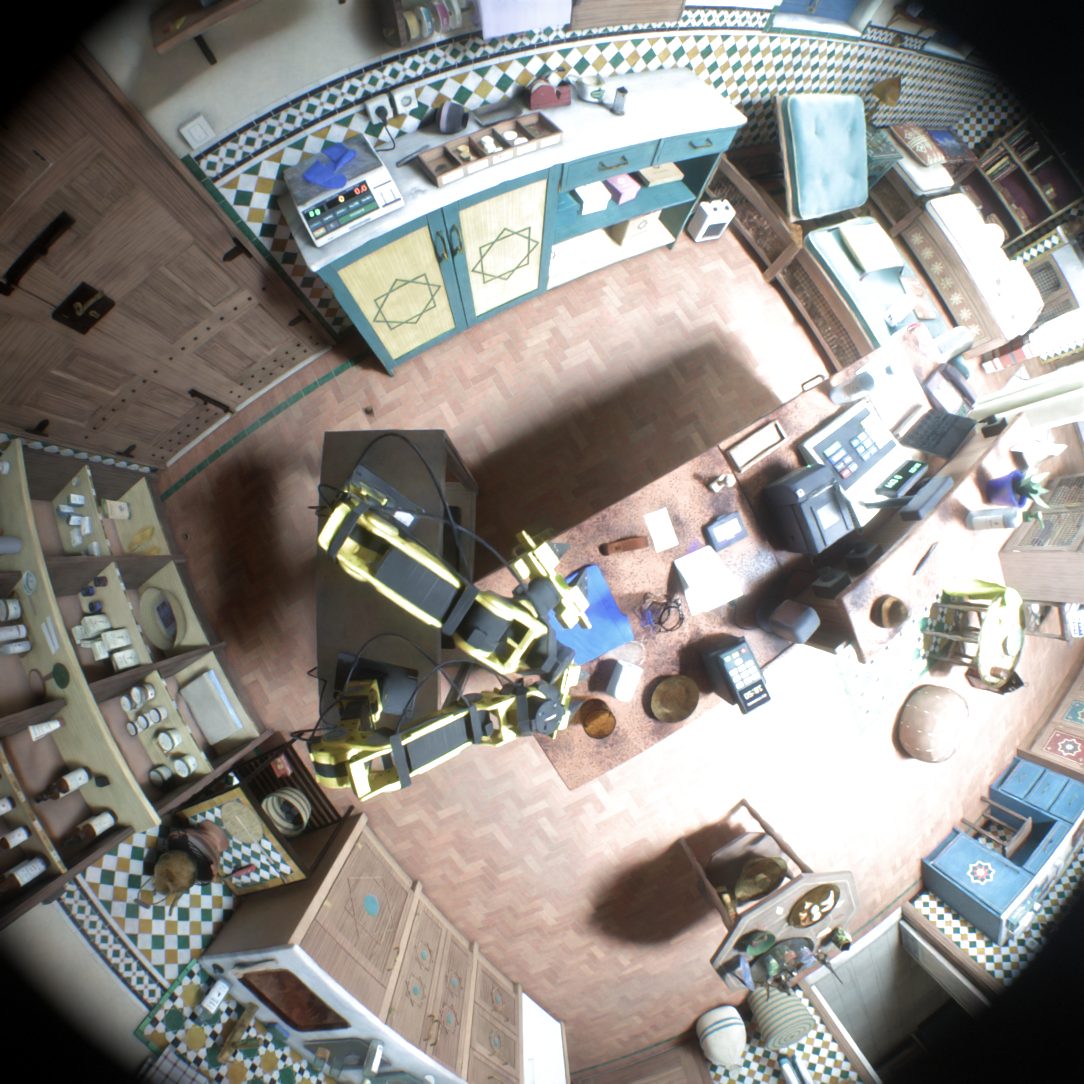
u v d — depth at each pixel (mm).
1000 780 1764
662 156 1112
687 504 910
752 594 904
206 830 1174
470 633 469
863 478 841
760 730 1801
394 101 815
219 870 1207
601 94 943
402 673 883
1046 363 1937
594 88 918
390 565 474
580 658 879
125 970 613
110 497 1623
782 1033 1292
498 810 1774
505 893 1754
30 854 580
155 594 1648
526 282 1624
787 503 825
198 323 1215
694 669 896
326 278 1033
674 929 1748
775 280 1894
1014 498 631
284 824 1582
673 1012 1715
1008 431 731
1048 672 1831
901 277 1454
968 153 1512
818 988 1718
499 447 1839
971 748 1805
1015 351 1591
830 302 1598
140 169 600
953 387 897
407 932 1395
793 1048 1267
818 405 925
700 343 1870
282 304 1410
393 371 1846
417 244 1107
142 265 852
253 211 950
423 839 1762
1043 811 1283
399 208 954
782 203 1923
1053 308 1717
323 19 509
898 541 733
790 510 824
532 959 1733
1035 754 1622
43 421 1007
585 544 904
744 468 897
